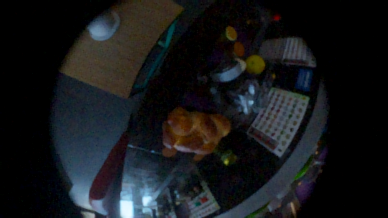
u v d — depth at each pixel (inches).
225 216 10.86
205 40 5.92
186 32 5.08
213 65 7.46
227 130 9.58
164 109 7.88
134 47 7.65
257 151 13.19
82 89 17.27
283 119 10.32
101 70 7.06
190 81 7.52
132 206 16.61
